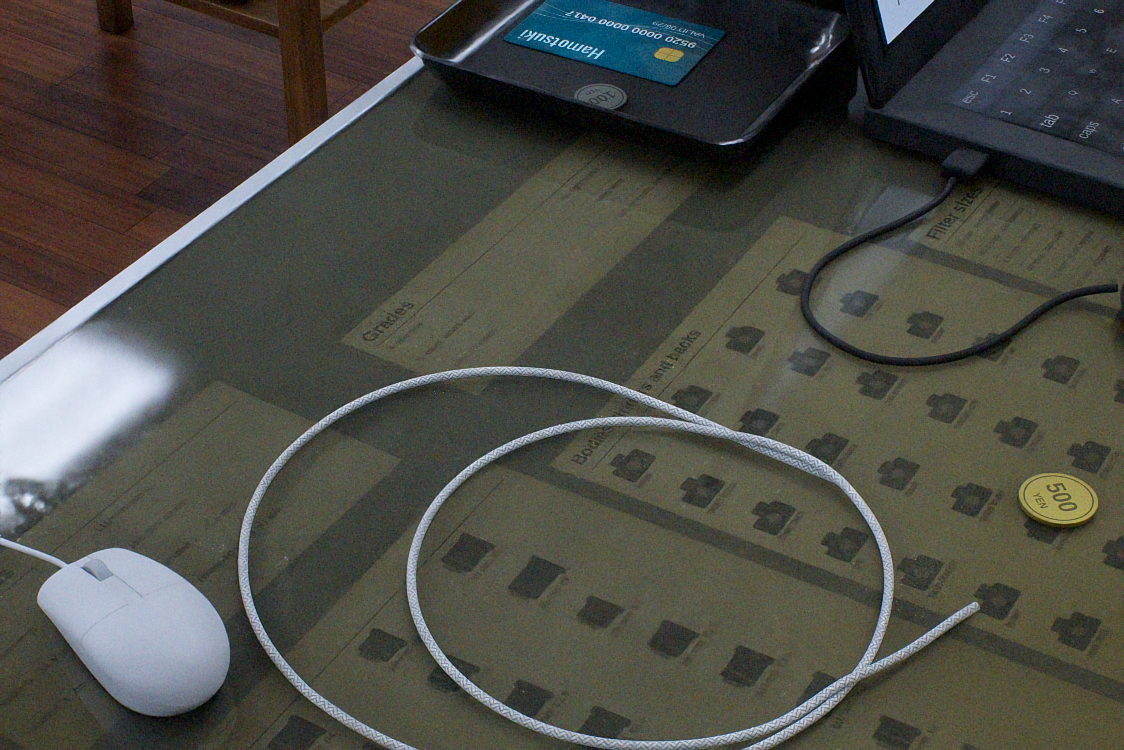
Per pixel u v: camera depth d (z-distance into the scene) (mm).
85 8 2958
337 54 2862
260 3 2312
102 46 2880
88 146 2693
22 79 2816
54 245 2531
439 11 2949
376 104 990
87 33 2906
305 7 2240
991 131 937
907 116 947
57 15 2943
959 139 936
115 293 878
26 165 2661
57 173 2647
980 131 937
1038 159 921
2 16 2942
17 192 2615
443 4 2964
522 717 696
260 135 2712
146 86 2802
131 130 2721
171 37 2897
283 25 2260
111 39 2894
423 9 2954
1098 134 935
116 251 2521
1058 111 949
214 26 2920
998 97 958
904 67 964
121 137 2709
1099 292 866
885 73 951
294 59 2277
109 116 2746
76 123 2734
